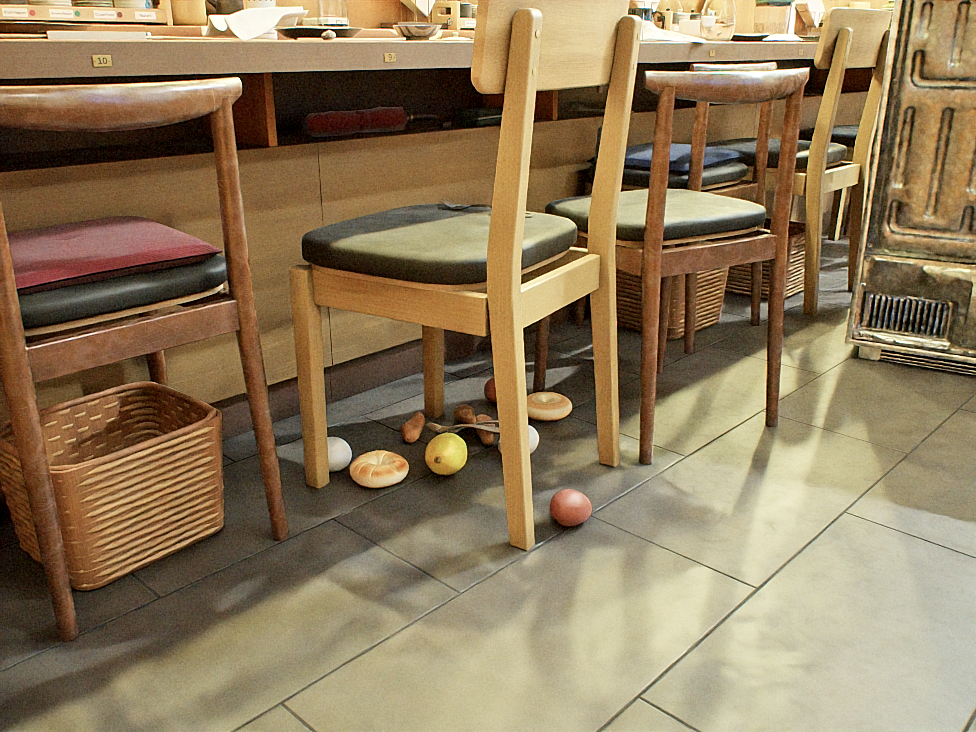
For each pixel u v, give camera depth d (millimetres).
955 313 1996
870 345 2103
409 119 1954
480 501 1474
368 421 1791
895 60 1919
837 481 1538
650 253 1491
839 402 1879
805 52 2518
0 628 1155
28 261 1111
